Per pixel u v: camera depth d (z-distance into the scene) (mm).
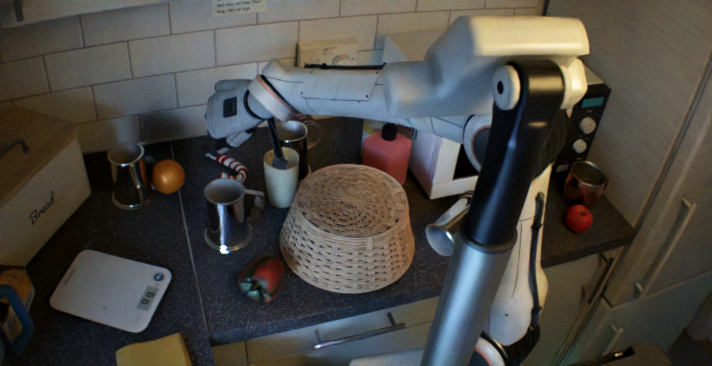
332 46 1422
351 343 1302
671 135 1227
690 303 1767
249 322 1086
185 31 1298
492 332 825
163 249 1199
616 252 1466
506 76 410
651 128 1284
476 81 451
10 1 808
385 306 1177
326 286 1159
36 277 1103
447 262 1242
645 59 1259
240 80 1071
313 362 1303
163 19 1259
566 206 1409
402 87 459
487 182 479
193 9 1270
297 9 1361
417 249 1263
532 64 412
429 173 1338
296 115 1468
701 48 1092
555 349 1732
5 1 804
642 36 1252
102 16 1199
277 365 1264
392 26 1480
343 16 1415
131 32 1251
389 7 1440
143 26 1252
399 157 1328
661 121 1249
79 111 1326
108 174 1356
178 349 1009
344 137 1537
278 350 1226
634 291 1507
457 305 561
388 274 1169
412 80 461
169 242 1215
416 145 1376
